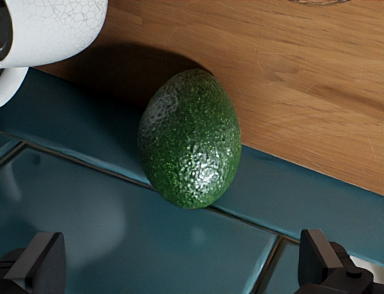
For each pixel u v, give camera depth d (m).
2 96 0.385
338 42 0.360
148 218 0.376
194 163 0.353
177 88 0.365
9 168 0.376
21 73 0.392
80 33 0.344
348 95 0.385
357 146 0.413
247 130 0.429
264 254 0.380
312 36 0.361
